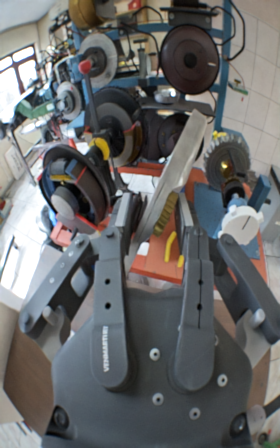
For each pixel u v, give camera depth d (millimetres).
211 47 334
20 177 2205
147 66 810
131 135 433
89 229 381
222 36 329
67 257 71
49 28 304
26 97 985
